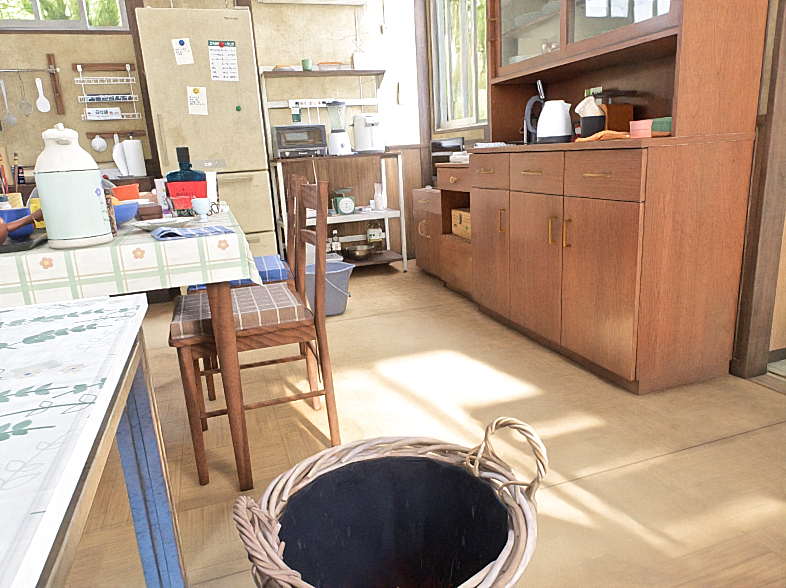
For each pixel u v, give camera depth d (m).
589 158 2.030
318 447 1.791
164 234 1.423
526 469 1.601
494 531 0.951
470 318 3.039
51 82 3.657
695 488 1.469
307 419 1.986
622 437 1.741
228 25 3.266
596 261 2.071
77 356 0.508
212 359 2.506
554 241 2.296
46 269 1.238
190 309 1.640
